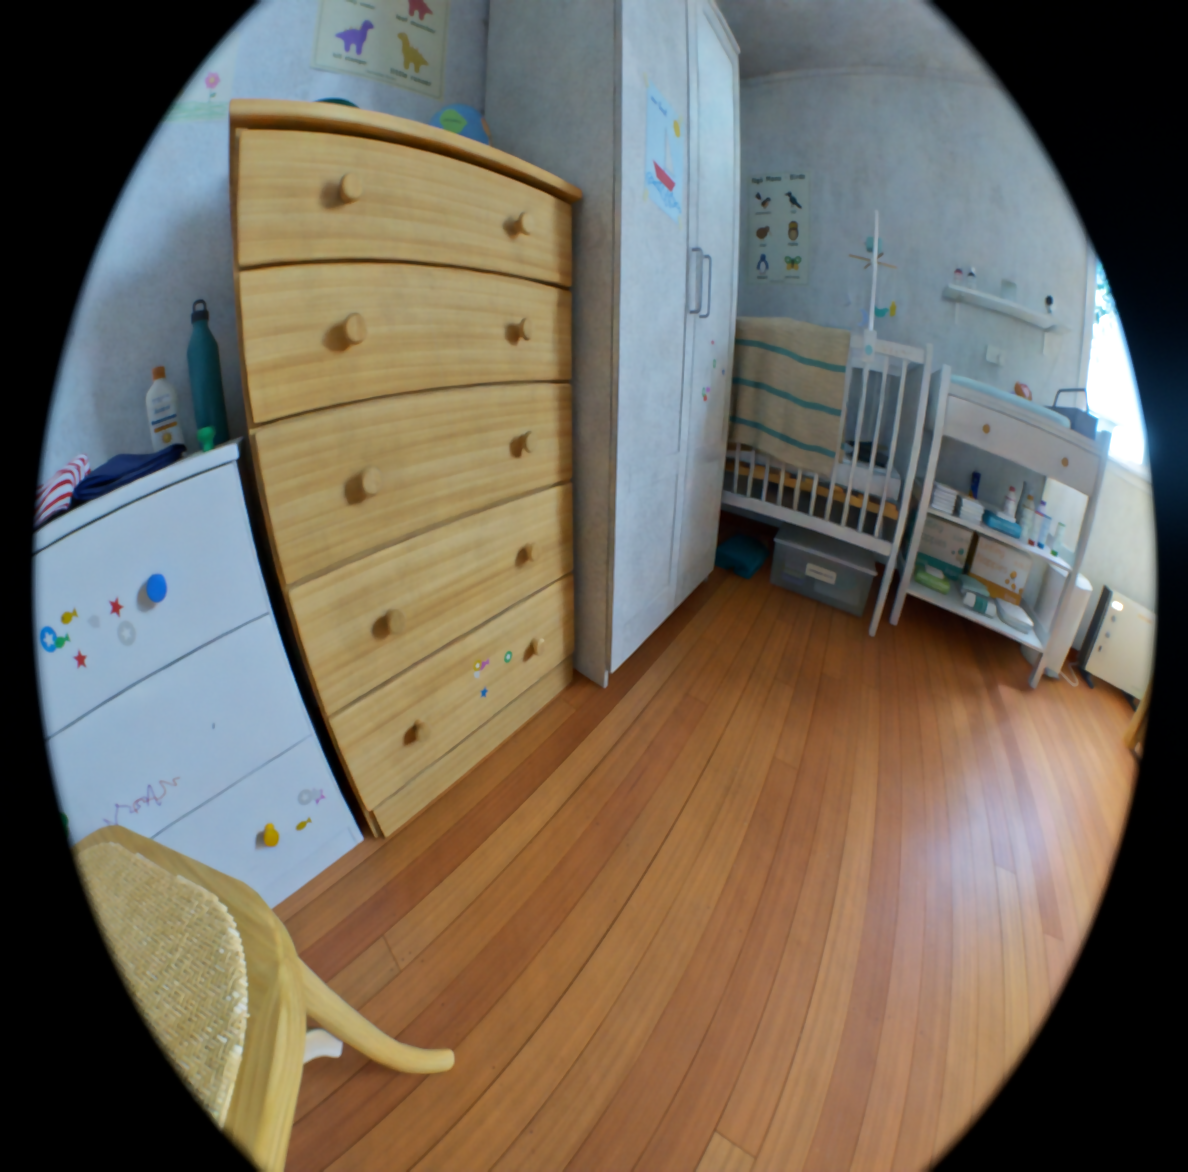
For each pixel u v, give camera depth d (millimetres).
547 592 970
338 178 350
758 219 1709
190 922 143
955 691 1019
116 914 106
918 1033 331
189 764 354
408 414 563
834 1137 261
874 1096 285
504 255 618
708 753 930
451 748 812
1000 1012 274
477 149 486
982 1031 271
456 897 619
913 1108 241
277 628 487
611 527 946
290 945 186
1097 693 793
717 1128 318
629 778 875
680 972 522
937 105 811
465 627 774
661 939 572
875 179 1208
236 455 363
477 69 732
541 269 696
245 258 291
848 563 1435
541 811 796
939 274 1165
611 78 559
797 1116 304
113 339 298
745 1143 293
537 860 700
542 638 996
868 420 1668
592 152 656
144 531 271
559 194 676
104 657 232
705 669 1214
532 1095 367
